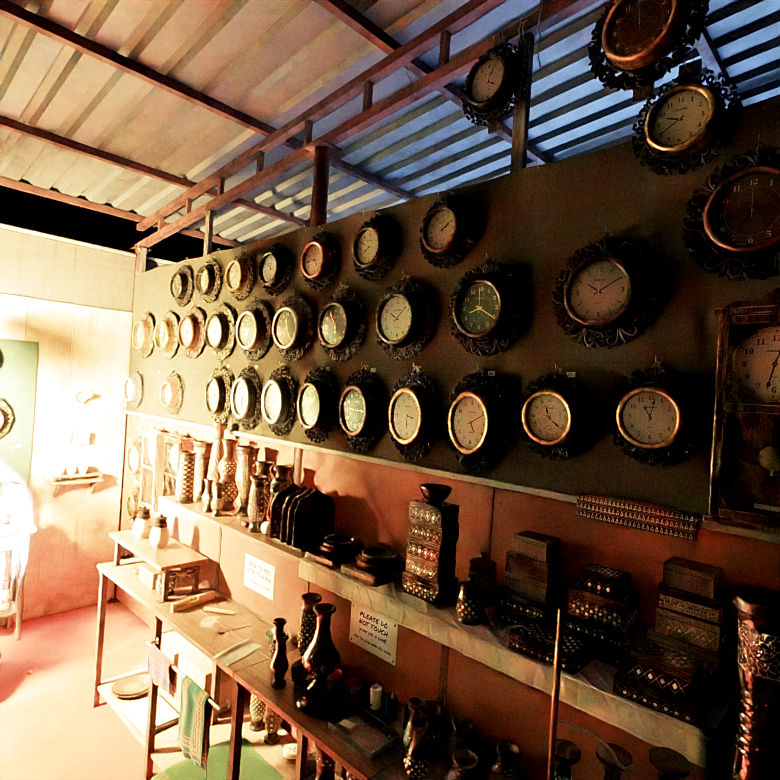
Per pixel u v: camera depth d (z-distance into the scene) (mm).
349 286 2567
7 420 3794
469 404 1979
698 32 1531
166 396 3787
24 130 3105
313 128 3184
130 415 4397
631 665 1341
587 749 1388
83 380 4179
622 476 1645
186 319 3600
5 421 3789
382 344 2357
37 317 3938
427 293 2186
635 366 1636
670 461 1554
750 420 1408
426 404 2138
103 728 2816
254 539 2497
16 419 3860
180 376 3766
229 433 3227
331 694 1792
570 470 1760
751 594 1025
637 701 1311
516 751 1454
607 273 1643
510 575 1748
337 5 2201
